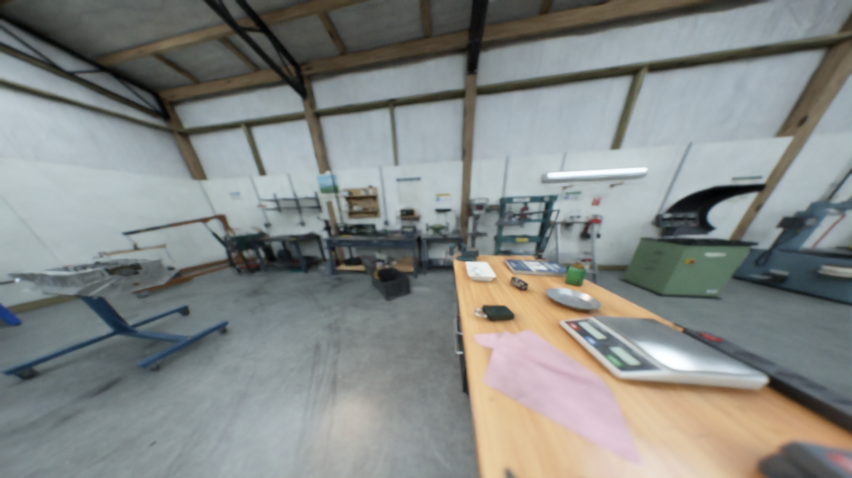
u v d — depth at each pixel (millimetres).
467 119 2341
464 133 2405
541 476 217
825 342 1254
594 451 238
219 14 1623
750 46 1749
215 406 942
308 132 2844
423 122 2531
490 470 223
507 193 2593
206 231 3495
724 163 2090
